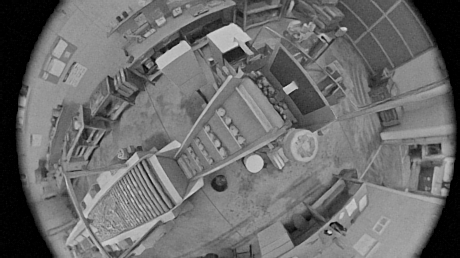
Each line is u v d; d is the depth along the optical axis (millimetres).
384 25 1001
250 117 794
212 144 1139
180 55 811
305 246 1226
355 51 2451
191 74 1115
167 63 805
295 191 2168
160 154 1471
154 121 2267
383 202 999
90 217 1161
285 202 2152
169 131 2252
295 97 863
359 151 2218
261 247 1610
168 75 919
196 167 1538
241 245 2075
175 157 1651
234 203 2155
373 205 1152
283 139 522
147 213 1239
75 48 590
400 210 586
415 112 1131
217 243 2078
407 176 2103
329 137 2245
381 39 1395
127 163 1174
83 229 355
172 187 1381
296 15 2427
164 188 1342
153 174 1451
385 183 2029
